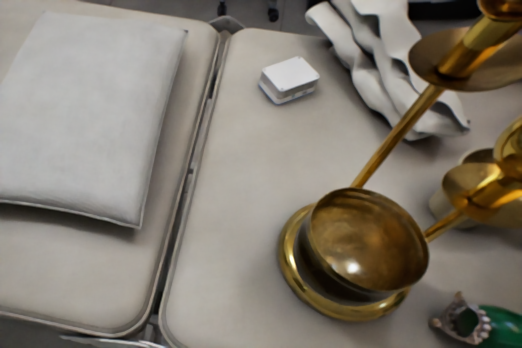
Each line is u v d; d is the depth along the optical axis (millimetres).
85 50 585
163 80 586
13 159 486
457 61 279
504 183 307
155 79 573
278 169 572
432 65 296
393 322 457
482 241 514
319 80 678
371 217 423
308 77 633
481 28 265
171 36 641
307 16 713
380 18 602
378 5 635
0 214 520
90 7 789
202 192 559
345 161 582
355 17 654
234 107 647
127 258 496
